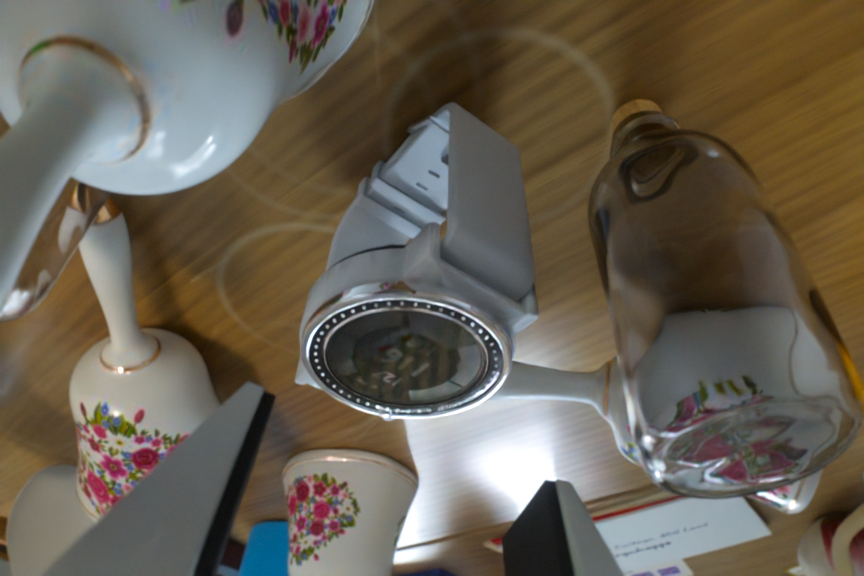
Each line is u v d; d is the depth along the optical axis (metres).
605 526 0.357
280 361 0.246
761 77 0.146
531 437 0.287
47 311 0.228
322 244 0.196
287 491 0.307
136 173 0.095
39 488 0.331
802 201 0.175
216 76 0.084
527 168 0.172
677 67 0.146
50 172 0.068
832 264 0.195
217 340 0.237
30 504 0.330
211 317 0.227
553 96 0.154
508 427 0.280
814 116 0.153
